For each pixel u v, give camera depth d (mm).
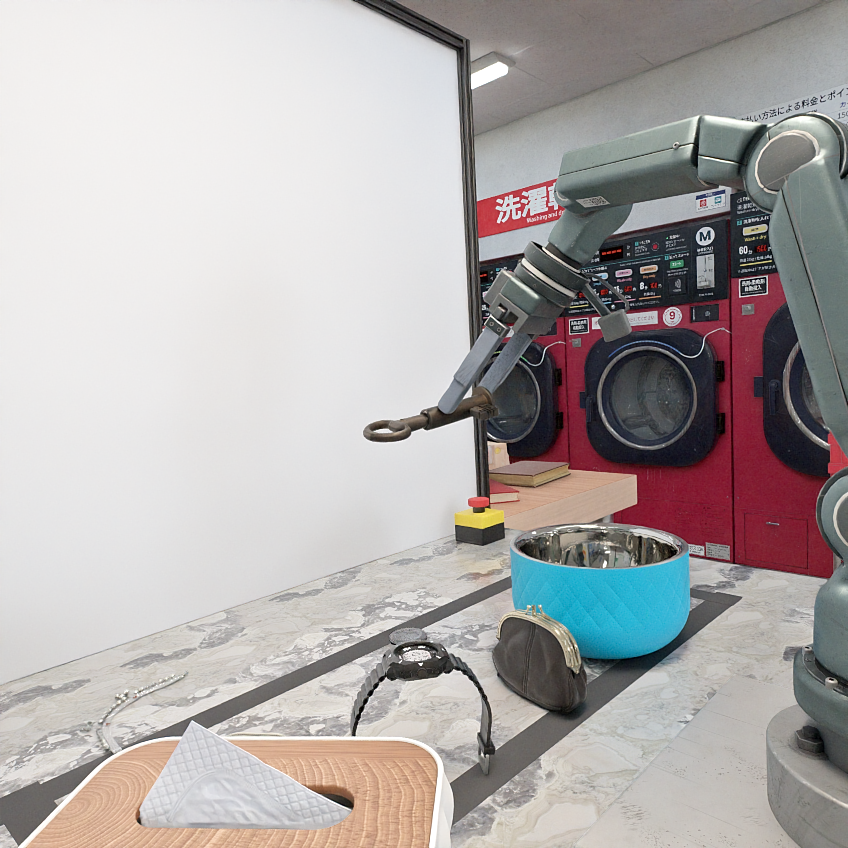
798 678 430
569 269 660
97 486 804
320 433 1048
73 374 782
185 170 879
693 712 601
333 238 1061
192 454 892
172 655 788
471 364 635
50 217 762
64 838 345
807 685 418
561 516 1780
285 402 999
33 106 749
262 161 963
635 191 525
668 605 680
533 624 629
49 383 764
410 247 1188
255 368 960
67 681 735
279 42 982
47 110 759
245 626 867
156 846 335
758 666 683
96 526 804
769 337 2950
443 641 785
